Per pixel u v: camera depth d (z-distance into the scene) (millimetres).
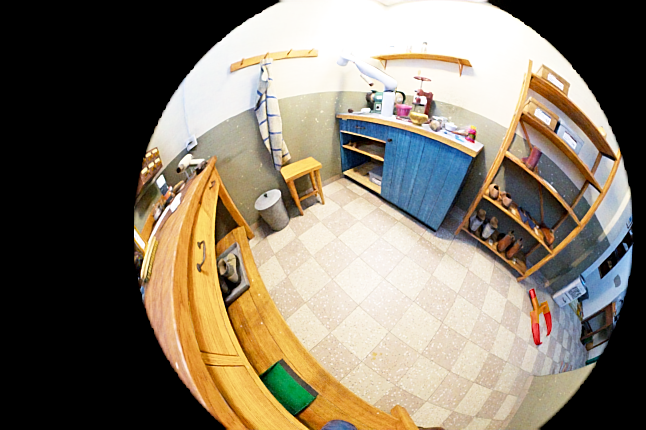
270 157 865
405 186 1127
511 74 303
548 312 649
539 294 866
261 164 830
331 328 709
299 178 1236
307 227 1166
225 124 371
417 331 745
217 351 67
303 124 912
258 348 392
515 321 731
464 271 1039
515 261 990
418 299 883
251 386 73
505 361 522
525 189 823
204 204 268
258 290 598
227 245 718
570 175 393
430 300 881
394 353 651
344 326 730
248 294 562
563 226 611
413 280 969
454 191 869
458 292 925
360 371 560
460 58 410
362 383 509
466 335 715
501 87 456
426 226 1304
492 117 695
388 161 1084
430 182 956
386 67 865
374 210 1374
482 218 1087
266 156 829
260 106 491
